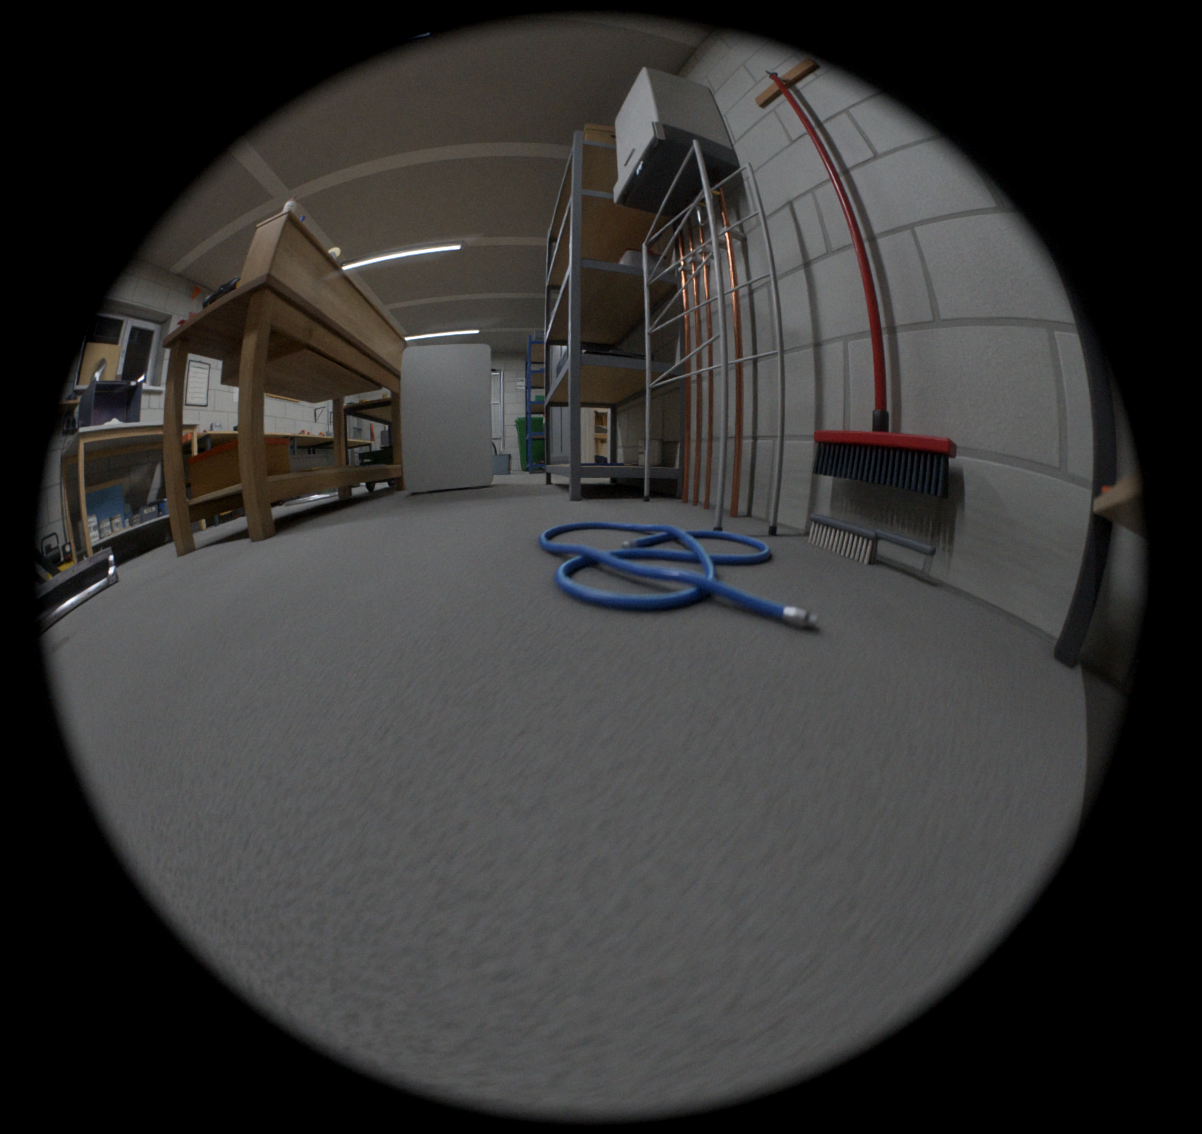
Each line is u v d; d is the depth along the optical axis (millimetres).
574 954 54
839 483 536
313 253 533
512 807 113
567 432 3022
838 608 286
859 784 101
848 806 92
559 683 199
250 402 529
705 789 120
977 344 165
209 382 1236
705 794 117
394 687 182
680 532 498
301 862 59
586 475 1080
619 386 1382
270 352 696
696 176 494
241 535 809
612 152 628
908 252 191
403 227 1383
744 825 99
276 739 115
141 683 82
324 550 524
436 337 3998
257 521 650
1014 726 74
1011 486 184
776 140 231
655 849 94
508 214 1542
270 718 127
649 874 84
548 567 419
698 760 137
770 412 697
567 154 921
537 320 3884
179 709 92
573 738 154
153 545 895
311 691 162
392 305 2671
